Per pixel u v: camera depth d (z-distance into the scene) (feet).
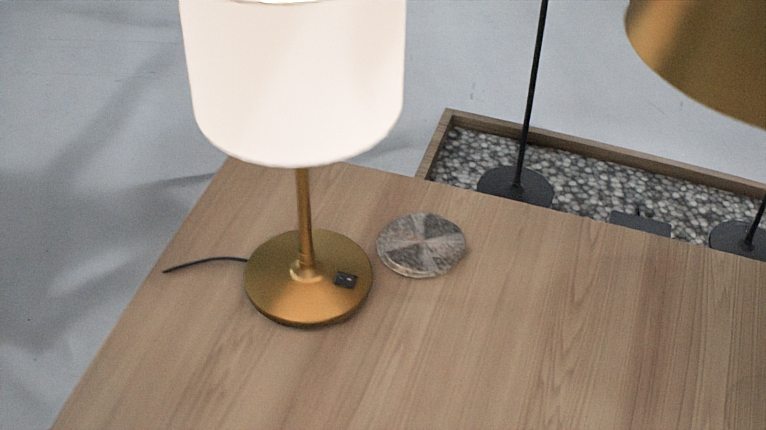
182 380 3.036
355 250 3.419
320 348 3.147
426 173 6.587
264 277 3.308
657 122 7.961
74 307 6.299
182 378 3.042
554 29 9.057
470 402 2.991
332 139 2.468
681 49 1.800
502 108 8.034
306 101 2.345
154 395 2.987
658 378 3.059
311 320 3.177
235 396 2.995
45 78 8.376
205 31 2.257
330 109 2.387
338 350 3.142
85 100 8.096
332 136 2.460
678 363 3.106
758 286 3.375
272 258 3.375
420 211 3.646
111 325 6.190
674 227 6.389
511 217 3.630
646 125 7.922
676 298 3.328
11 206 7.057
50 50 8.743
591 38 8.959
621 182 6.731
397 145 7.627
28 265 6.587
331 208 3.652
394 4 2.311
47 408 5.668
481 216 3.631
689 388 3.027
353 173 3.807
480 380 3.056
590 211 6.492
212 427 2.904
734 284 3.381
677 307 3.295
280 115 2.374
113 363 3.078
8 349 6.006
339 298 3.243
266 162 2.509
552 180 6.727
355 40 2.261
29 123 7.856
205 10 2.201
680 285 3.375
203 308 3.267
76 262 6.617
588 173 6.796
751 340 3.179
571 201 6.565
